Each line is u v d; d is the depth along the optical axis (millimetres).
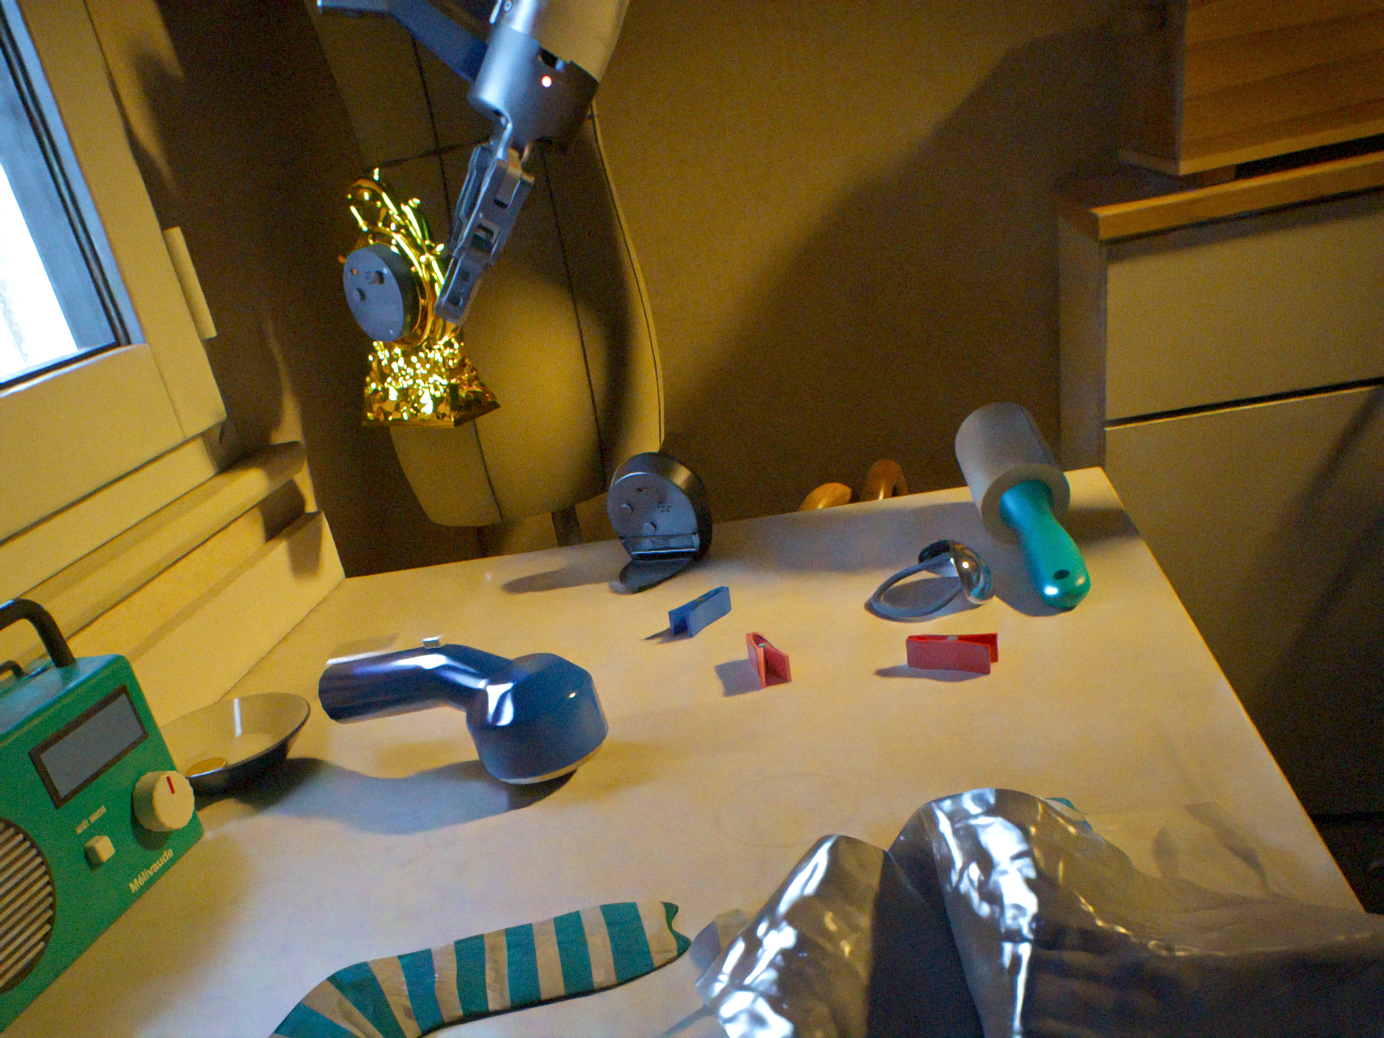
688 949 458
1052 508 724
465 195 801
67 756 535
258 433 930
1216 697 538
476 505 974
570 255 918
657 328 1230
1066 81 1055
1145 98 934
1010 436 750
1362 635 1004
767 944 367
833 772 552
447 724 695
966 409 1217
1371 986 330
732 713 628
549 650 763
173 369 795
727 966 372
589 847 540
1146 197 895
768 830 521
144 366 765
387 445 1164
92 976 534
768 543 855
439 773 640
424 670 603
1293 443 935
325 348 1052
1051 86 1059
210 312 877
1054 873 342
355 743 699
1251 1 808
